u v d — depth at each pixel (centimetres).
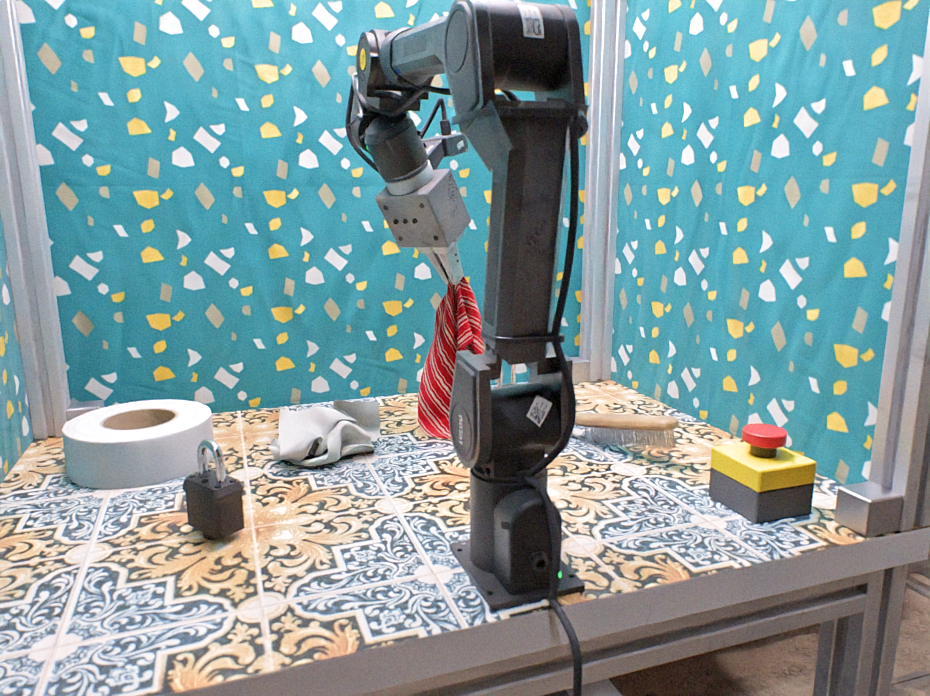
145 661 46.2
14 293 84.7
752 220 82.9
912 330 61.6
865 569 62.6
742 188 84.1
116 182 89.4
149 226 91.7
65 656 46.8
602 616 53.5
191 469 77.5
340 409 85.0
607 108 106.0
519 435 52.9
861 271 69.5
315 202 98.2
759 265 82.4
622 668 56.6
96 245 90.1
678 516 66.5
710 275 90.7
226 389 99.3
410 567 57.6
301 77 94.3
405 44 63.4
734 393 88.1
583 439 87.7
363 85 73.3
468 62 47.0
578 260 114.0
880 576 65.0
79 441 73.1
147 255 92.3
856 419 71.4
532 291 50.1
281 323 100.0
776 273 80.0
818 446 76.2
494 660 50.9
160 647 47.6
